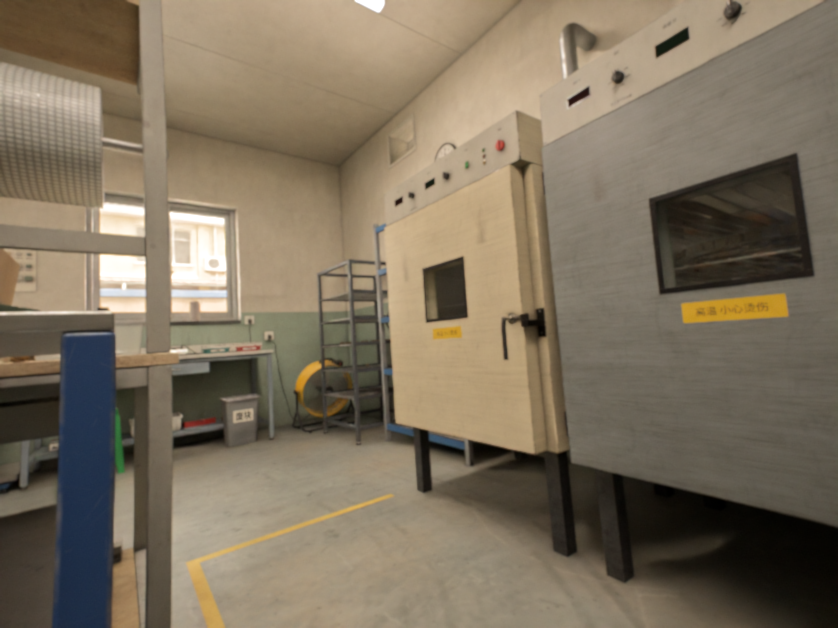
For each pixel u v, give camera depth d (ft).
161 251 2.800
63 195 2.846
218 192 13.776
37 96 2.590
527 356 4.842
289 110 12.561
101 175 2.821
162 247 2.806
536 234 5.011
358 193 15.241
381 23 9.427
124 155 12.370
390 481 7.712
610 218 4.005
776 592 4.023
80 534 0.775
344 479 8.011
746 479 3.170
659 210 3.715
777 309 3.015
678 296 3.527
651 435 3.710
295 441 11.589
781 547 4.788
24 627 1.244
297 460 9.609
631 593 4.088
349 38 9.814
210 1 8.614
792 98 2.962
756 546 4.827
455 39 10.070
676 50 3.589
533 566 4.632
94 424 0.801
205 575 4.937
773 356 3.036
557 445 4.789
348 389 12.951
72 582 0.763
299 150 15.093
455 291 7.928
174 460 10.481
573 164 4.328
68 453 0.776
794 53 2.958
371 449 10.128
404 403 6.905
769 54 3.065
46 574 1.539
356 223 15.381
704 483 3.389
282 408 14.229
